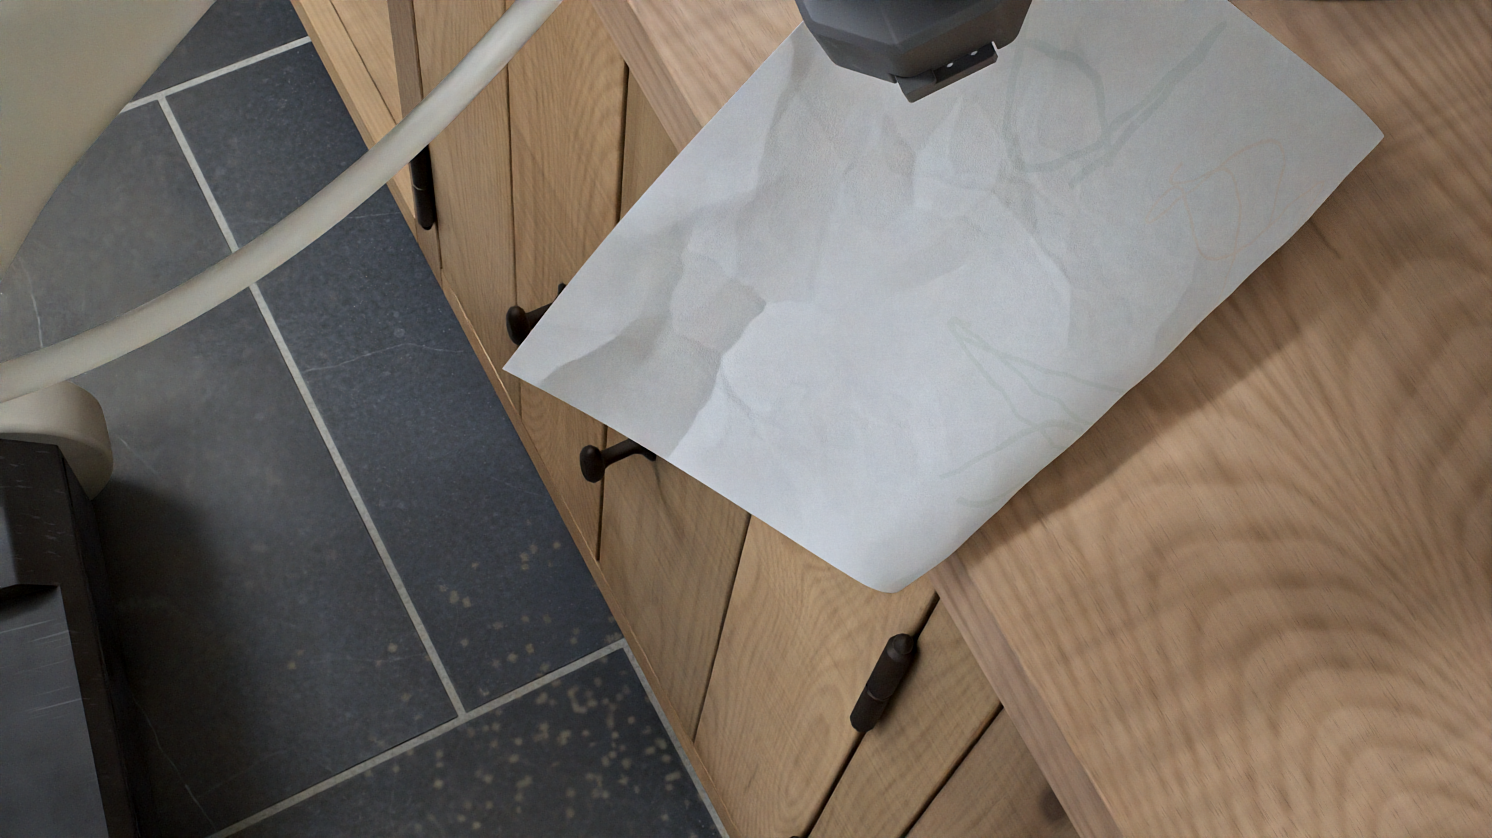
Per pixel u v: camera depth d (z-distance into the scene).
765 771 1.193
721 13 0.738
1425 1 0.767
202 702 1.507
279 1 1.756
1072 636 0.654
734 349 0.609
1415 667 0.659
